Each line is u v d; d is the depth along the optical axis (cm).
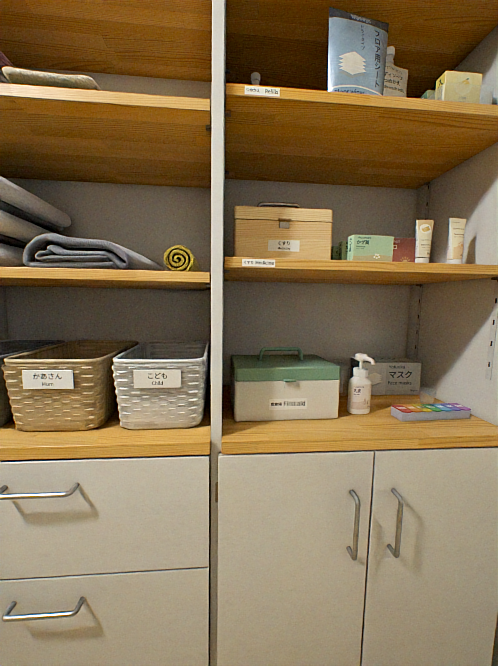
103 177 80.9
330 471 58.3
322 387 66.3
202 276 54.9
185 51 74.0
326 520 59.4
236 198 88.2
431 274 62.0
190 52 74.2
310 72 80.0
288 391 65.4
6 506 53.4
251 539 58.4
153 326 90.2
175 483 55.8
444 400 81.1
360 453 58.4
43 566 55.3
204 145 63.5
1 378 59.1
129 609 57.8
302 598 60.9
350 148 69.2
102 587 56.8
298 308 93.5
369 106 54.5
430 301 86.9
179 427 60.8
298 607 61.0
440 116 57.0
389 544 61.0
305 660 62.6
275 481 57.5
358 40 58.0
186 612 58.9
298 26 66.8
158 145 63.8
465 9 62.3
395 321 96.8
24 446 52.7
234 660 61.1
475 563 63.6
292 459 57.3
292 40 70.4
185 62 77.4
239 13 64.0
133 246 87.2
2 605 55.4
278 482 57.6
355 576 61.4
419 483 60.3
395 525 60.9
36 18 65.9
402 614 63.4
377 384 85.7
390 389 86.1
